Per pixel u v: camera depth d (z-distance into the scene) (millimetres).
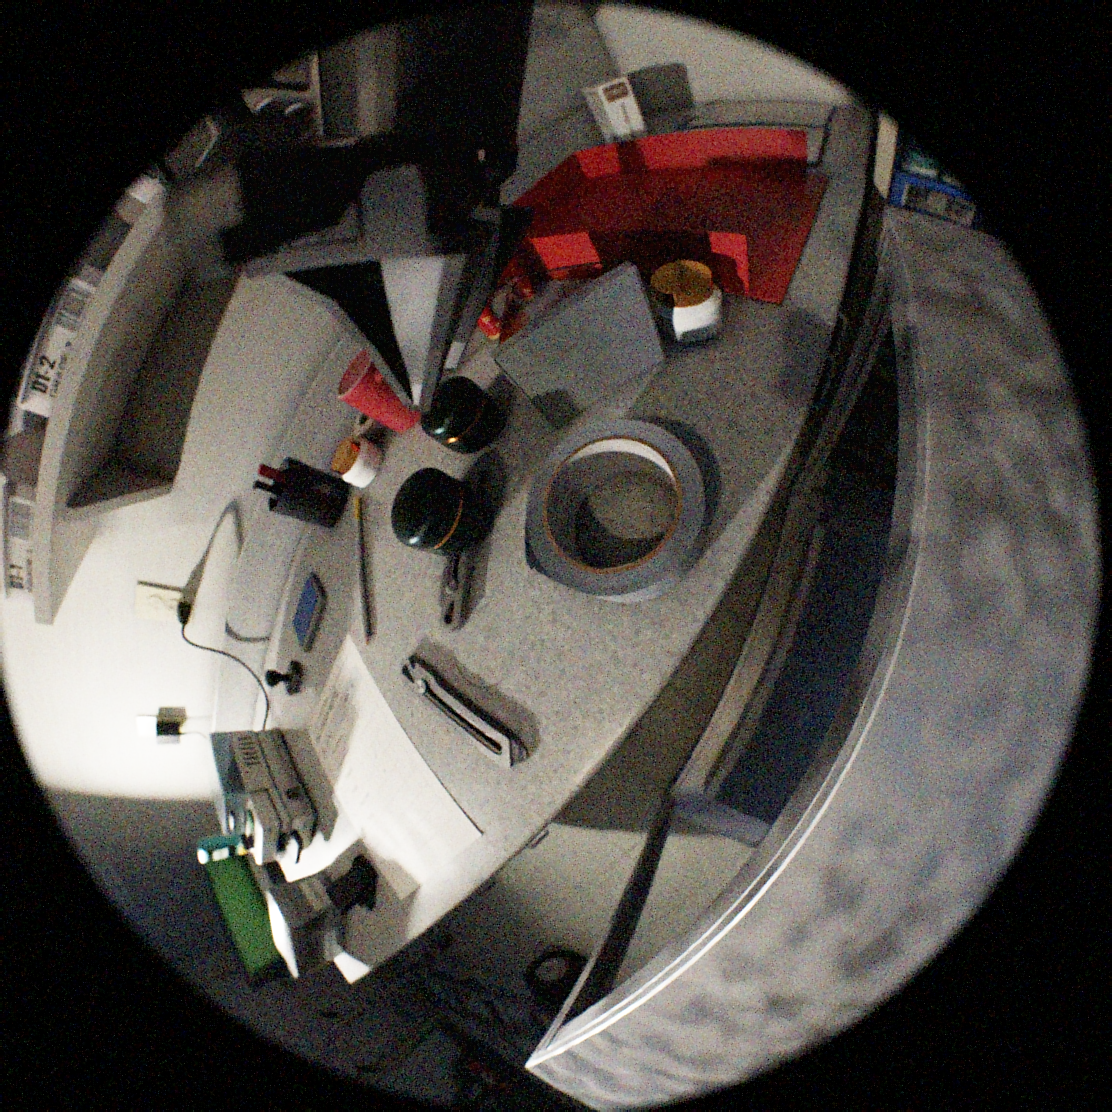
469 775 244
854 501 791
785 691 624
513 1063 633
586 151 308
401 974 1108
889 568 148
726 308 217
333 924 270
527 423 290
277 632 494
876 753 105
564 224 352
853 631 569
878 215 186
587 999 195
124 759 294
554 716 223
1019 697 60
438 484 228
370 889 262
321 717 370
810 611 634
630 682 204
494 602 266
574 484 229
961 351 97
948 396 105
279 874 848
